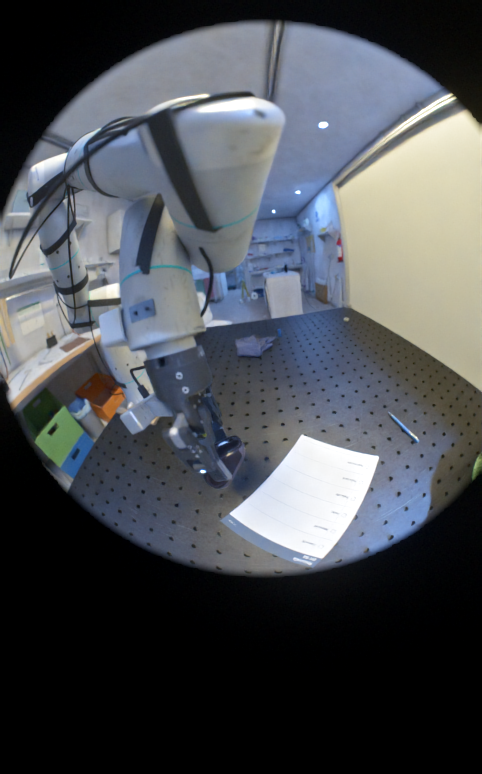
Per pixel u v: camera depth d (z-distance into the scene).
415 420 0.205
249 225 0.152
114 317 0.109
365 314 0.930
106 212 1.171
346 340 0.703
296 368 0.579
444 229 0.276
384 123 0.593
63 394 0.388
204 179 0.072
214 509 0.104
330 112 0.691
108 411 0.567
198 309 0.167
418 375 0.341
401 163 0.340
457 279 0.262
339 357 0.590
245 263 5.271
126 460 0.154
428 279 0.409
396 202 0.478
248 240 0.190
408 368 0.395
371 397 0.351
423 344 0.445
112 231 1.277
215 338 0.932
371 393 0.366
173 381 0.120
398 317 0.620
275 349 0.741
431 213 0.312
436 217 0.295
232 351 0.766
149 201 0.139
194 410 0.126
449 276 0.299
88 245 0.970
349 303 1.131
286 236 5.014
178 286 0.145
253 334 0.934
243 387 0.510
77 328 0.229
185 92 0.349
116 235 1.299
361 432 0.255
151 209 0.137
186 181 0.069
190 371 0.134
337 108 0.614
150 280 0.125
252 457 0.250
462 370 0.210
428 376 0.311
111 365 0.304
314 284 4.434
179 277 0.149
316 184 2.494
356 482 0.132
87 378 0.770
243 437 0.310
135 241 0.126
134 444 0.219
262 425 0.347
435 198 0.264
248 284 5.482
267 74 0.311
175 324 0.129
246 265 5.329
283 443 0.283
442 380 0.257
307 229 4.188
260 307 4.053
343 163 1.641
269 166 0.092
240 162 0.069
